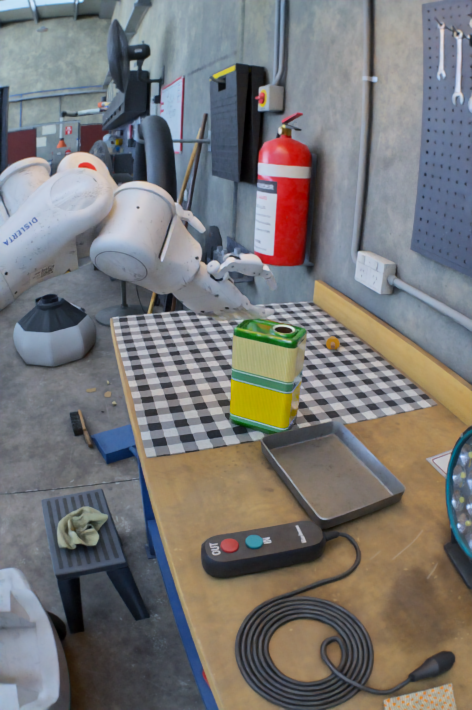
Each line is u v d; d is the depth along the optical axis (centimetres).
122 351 104.5
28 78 1068.8
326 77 114.3
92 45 1081.7
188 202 250.8
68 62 1086.4
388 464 71.5
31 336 276.4
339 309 125.1
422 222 88.2
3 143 378.6
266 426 77.4
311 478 68.1
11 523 164.0
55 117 1162.6
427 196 84.9
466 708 31.7
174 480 67.2
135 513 177.7
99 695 103.3
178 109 289.8
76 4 881.5
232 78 153.1
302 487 66.3
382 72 90.3
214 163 194.3
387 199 101.4
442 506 62.1
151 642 124.2
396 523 59.5
